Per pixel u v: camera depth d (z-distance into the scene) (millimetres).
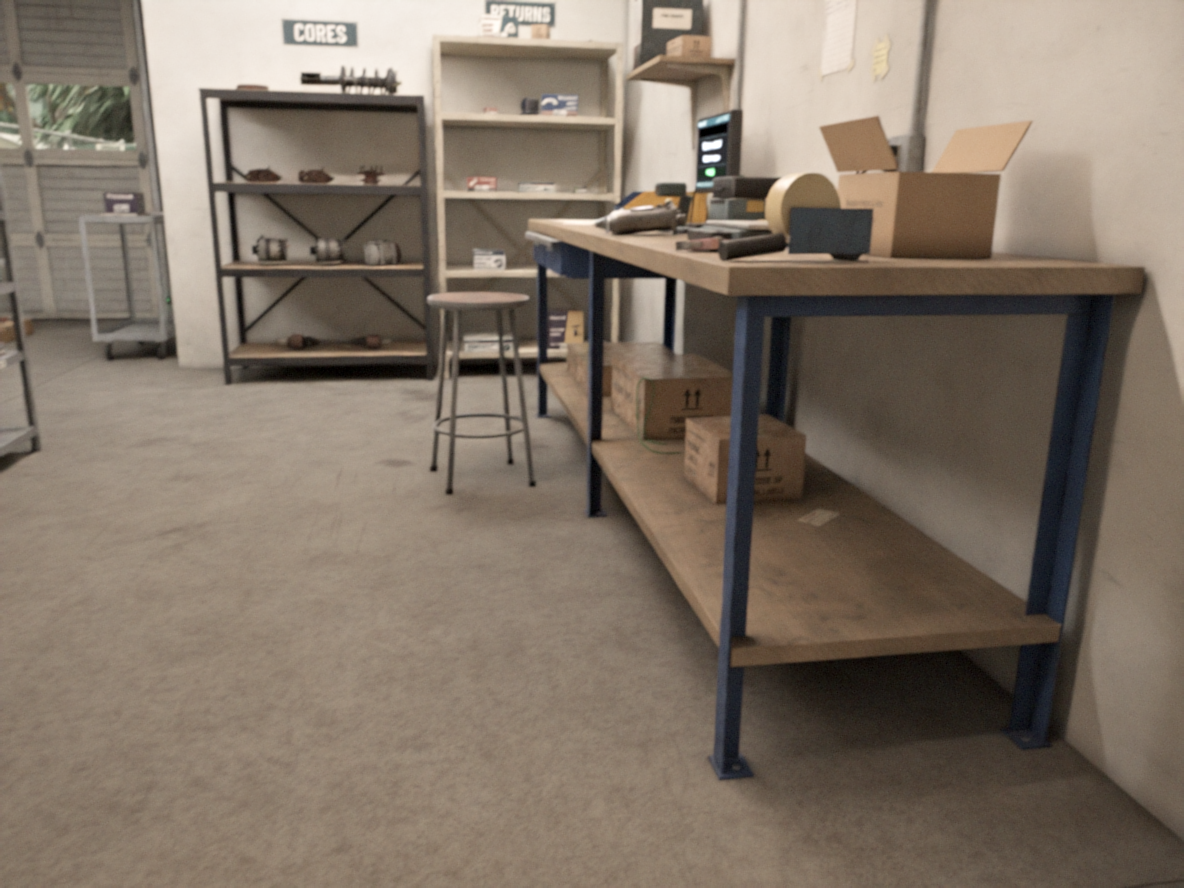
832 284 1445
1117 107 1600
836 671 2034
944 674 2028
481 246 5524
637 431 3024
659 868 1428
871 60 2469
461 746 1737
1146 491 1563
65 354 5828
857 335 2601
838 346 2725
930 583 1882
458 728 1796
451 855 1449
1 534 2771
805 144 2914
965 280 1483
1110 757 1667
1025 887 1399
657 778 1650
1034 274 1502
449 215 5447
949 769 1688
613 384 3334
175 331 5806
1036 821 1549
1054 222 1770
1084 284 1523
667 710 1869
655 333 4933
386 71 5191
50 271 7276
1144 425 1562
